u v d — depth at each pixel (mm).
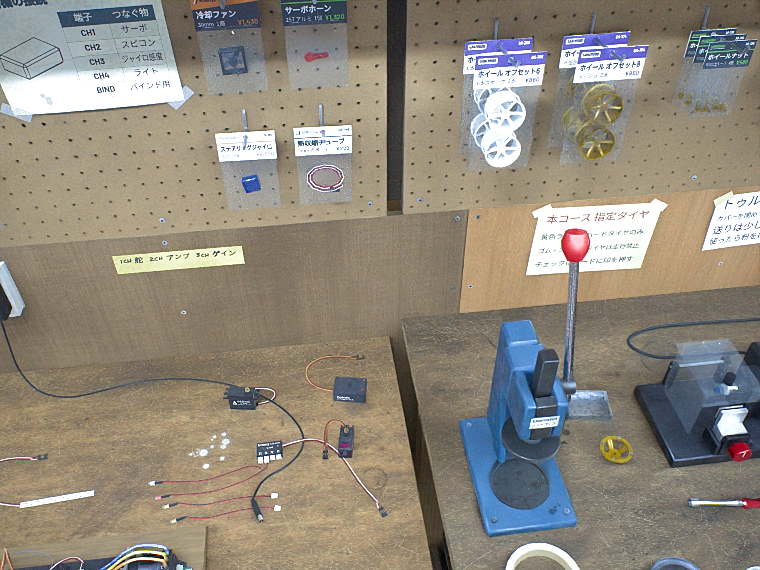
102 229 1005
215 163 958
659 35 911
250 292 1120
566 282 1192
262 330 1179
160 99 882
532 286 1189
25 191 949
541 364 775
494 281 1170
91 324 1123
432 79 913
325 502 987
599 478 966
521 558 875
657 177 1066
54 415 1104
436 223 1073
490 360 1128
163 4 809
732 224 1148
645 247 1158
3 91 854
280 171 977
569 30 891
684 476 967
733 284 1248
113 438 1071
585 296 1221
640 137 1013
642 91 963
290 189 1000
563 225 1104
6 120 879
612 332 1171
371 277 1130
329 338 1212
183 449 1055
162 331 1153
